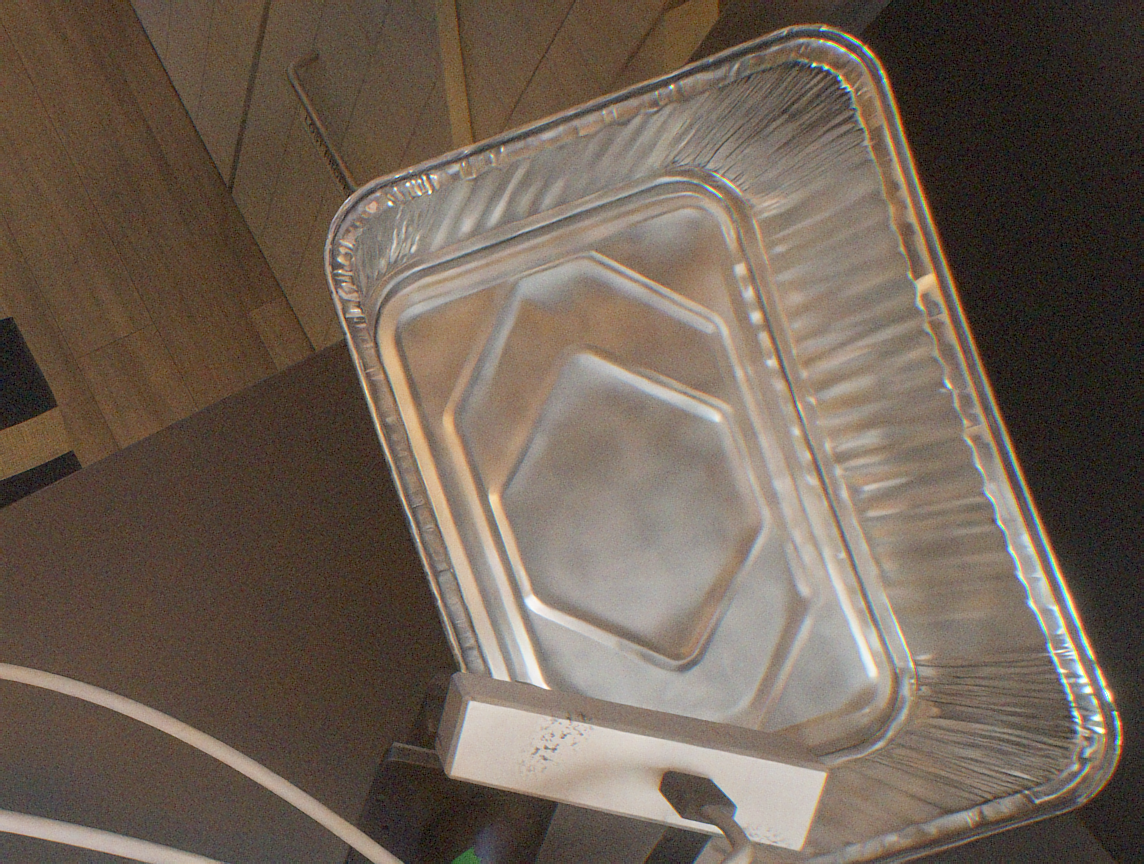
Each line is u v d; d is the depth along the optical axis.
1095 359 0.542
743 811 0.332
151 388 1.710
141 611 0.700
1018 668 0.538
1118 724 0.522
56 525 0.713
